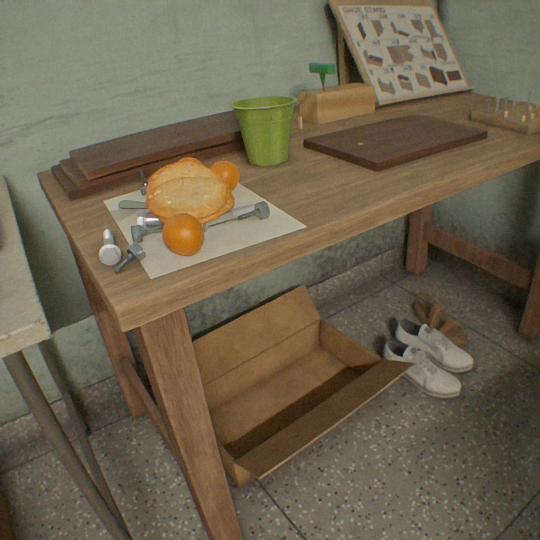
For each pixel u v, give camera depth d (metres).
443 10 1.388
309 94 1.021
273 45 1.147
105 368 1.277
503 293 1.633
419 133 0.880
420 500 0.992
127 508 1.026
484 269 1.516
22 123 0.886
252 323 1.332
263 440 1.185
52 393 1.204
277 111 0.735
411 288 1.733
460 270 1.784
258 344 1.326
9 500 1.033
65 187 0.767
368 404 1.268
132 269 0.531
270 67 1.173
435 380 1.256
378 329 1.544
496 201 1.530
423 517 0.952
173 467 1.130
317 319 1.433
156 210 0.557
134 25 0.929
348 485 1.051
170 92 1.052
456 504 0.968
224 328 1.291
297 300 1.416
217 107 1.139
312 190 0.692
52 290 1.088
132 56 0.961
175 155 0.823
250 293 1.478
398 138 0.854
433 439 1.139
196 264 0.529
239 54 1.106
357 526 0.955
